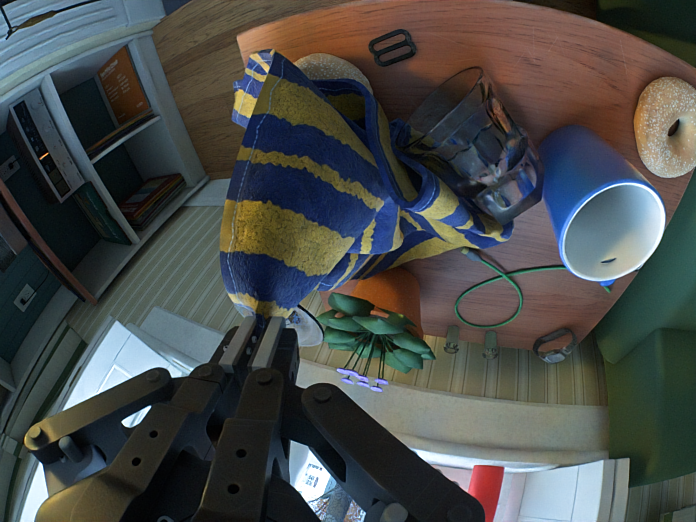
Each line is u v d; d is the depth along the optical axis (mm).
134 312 694
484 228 188
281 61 117
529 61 125
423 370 467
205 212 1018
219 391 74
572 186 115
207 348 551
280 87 117
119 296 762
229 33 642
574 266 137
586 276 134
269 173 119
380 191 155
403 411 407
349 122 173
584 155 113
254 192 117
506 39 121
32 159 467
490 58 137
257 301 110
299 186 122
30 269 675
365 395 438
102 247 960
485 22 118
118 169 1052
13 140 432
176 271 789
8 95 258
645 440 156
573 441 288
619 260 124
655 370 185
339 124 137
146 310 691
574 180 114
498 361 444
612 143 132
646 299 215
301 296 136
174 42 683
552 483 210
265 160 120
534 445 310
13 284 592
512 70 136
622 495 112
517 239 241
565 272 242
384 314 273
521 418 348
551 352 294
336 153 132
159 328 612
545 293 274
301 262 129
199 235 906
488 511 264
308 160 124
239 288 114
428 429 377
